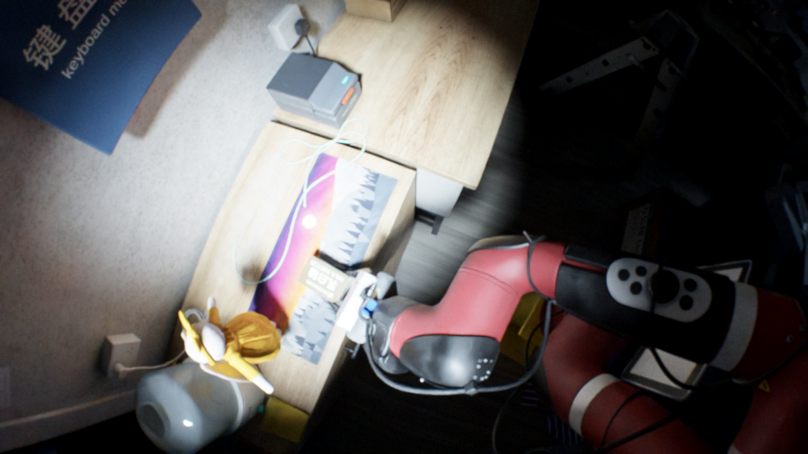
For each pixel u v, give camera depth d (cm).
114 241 43.5
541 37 169.1
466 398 136.4
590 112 158.9
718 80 113.1
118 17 23.6
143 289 54.4
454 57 76.7
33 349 27.1
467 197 152.4
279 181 72.2
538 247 33.1
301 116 74.1
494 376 137.7
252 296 67.8
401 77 75.9
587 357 44.8
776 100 96.0
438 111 73.8
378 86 75.6
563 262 30.8
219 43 49.0
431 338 33.9
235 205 71.6
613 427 30.5
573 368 43.9
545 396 46.2
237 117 65.5
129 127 38.7
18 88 14.8
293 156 73.1
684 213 106.6
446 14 79.7
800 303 13.1
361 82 76.0
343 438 134.6
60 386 33.0
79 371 38.2
